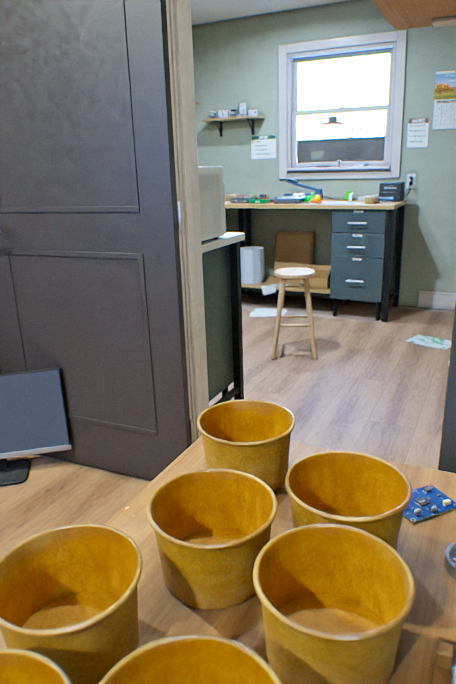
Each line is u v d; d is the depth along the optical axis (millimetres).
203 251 2137
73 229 1912
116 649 374
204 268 2284
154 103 1645
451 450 674
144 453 2100
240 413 673
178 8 1611
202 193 2097
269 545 412
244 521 519
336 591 443
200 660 335
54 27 1701
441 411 2649
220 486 520
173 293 1825
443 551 500
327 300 4882
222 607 443
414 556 496
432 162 4192
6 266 2095
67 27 1683
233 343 2593
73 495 2060
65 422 2193
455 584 460
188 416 1988
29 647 349
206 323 2357
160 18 1556
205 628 425
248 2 4091
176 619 435
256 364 3367
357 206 3954
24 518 1927
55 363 2146
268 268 5096
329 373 3183
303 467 530
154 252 1806
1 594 396
